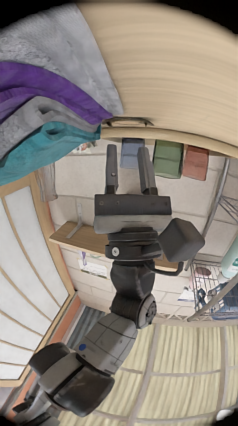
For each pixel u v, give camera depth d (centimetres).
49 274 72.9
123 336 7.9
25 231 51.8
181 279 67.0
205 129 12.1
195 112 7.9
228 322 84.6
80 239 55.8
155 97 6.9
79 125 8.1
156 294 81.6
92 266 84.1
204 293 41.7
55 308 80.4
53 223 75.2
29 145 5.1
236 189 35.1
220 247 49.1
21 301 49.0
